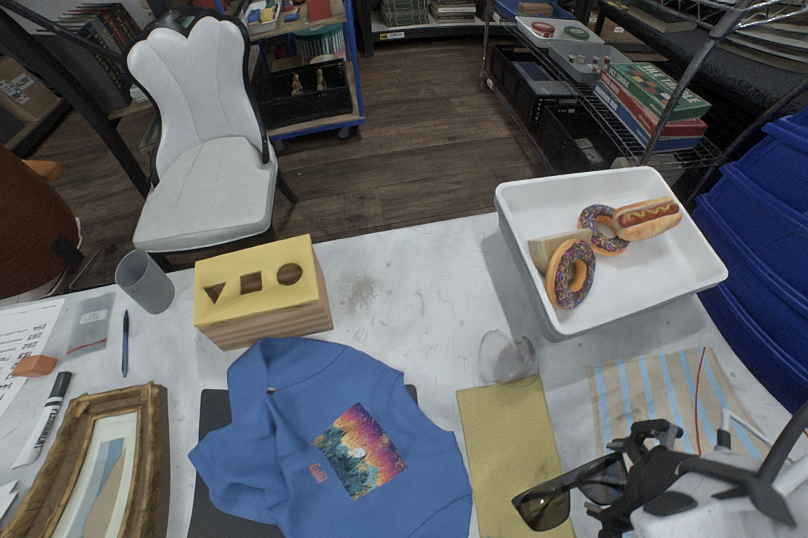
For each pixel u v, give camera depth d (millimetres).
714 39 648
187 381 531
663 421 302
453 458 463
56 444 428
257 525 407
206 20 975
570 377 519
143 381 527
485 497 427
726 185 749
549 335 507
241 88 1144
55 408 490
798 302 649
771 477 177
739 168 710
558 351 545
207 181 1141
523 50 2617
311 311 520
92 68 1148
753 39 1094
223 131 1278
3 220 857
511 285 616
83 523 394
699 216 853
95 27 1164
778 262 672
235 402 510
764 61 1077
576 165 1409
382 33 2396
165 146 1195
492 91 2230
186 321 594
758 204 678
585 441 459
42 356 525
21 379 530
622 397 489
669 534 187
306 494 415
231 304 495
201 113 1192
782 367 696
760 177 675
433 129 2005
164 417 482
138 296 544
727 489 192
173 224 1054
